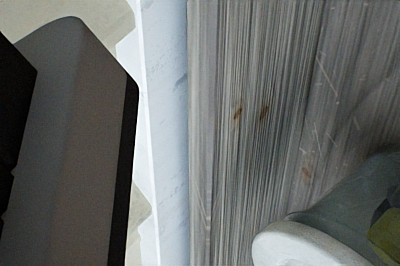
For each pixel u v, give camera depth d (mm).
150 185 689
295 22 584
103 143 67
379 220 660
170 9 539
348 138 699
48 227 57
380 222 655
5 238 59
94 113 68
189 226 806
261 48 569
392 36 579
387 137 659
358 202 753
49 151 63
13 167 65
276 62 602
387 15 569
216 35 509
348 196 759
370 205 742
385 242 668
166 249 798
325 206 800
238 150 653
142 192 713
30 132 67
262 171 725
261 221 812
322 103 692
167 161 678
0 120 65
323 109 697
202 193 672
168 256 813
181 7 548
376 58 607
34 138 66
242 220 767
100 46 74
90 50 72
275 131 688
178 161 694
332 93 673
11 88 68
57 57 72
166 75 589
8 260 57
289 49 605
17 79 70
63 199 60
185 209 771
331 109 689
